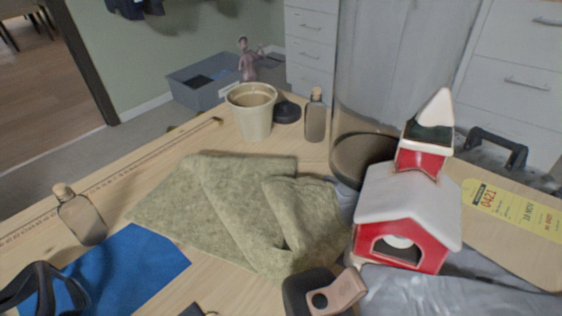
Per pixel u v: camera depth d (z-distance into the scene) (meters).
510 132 1.508
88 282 0.383
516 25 1.284
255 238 0.367
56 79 3.050
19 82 3.058
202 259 0.397
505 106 1.466
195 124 0.638
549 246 0.378
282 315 0.338
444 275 0.359
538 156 1.477
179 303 0.356
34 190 1.844
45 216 0.462
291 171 0.472
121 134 2.234
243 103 0.592
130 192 0.499
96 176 0.535
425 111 0.281
